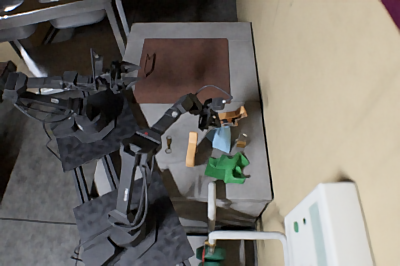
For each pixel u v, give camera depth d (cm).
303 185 79.3
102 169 121.8
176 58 158.4
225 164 117.8
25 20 146.5
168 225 103.5
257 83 147.4
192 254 97.8
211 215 108.7
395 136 38.8
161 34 171.2
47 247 155.3
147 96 143.3
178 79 149.4
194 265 142.7
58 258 152.0
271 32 120.9
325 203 48.1
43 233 159.8
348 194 48.6
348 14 52.3
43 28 257.5
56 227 161.8
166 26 175.4
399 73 37.6
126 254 97.4
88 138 124.3
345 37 54.1
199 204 122.1
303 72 79.8
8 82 97.0
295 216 63.7
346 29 53.5
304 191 78.4
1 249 154.6
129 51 163.3
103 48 219.3
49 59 214.5
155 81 149.0
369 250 43.2
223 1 283.2
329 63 62.2
